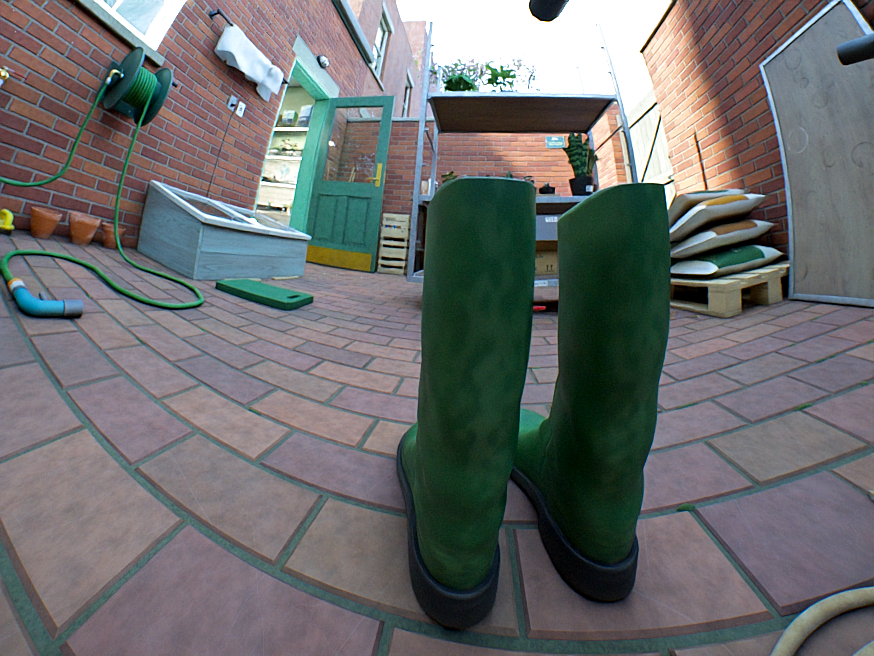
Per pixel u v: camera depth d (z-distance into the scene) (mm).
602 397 144
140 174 1160
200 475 132
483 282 164
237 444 198
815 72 570
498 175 3540
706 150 1404
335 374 490
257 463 180
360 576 81
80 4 708
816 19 544
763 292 593
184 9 1403
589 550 79
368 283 1982
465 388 140
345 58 4025
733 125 1156
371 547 107
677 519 94
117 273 615
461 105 1752
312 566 82
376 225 2879
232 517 103
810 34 584
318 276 1961
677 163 1730
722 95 1242
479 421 128
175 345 382
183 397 243
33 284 282
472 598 61
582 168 1494
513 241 175
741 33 1026
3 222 406
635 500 92
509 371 145
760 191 926
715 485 111
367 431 304
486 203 183
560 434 163
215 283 1012
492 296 160
